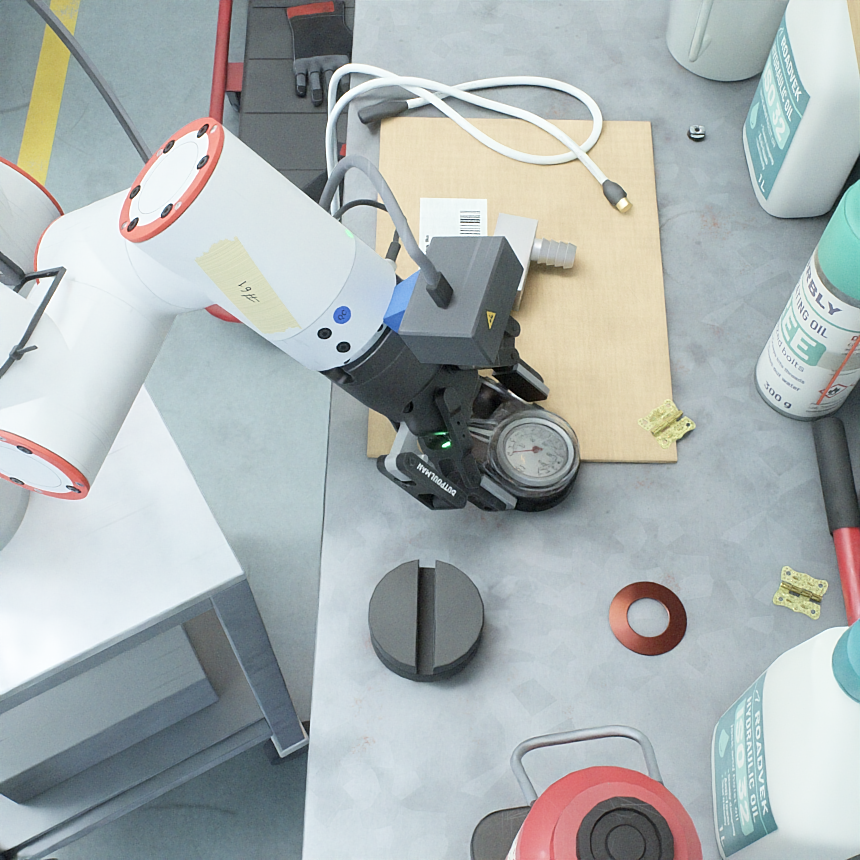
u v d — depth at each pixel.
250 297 0.674
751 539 0.832
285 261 0.666
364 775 0.762
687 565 0.823
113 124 2.059
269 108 1.928
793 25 0.847
